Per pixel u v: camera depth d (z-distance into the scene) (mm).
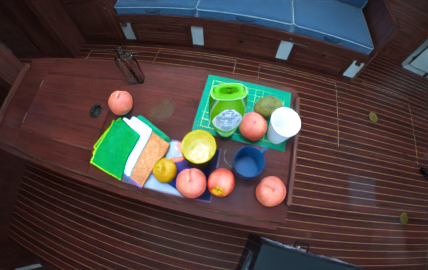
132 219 1244
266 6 1292
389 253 1099
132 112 673
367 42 1195
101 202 1278
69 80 733
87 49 1757
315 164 1346
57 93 714
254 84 697
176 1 1322
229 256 1164
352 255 1122
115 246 1181
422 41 1340
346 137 1408
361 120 1455
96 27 1576
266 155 617
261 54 1581
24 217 1221
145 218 1247
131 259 1155
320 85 1563
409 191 1243
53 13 1286
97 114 676
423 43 1345
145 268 1137
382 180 1287
